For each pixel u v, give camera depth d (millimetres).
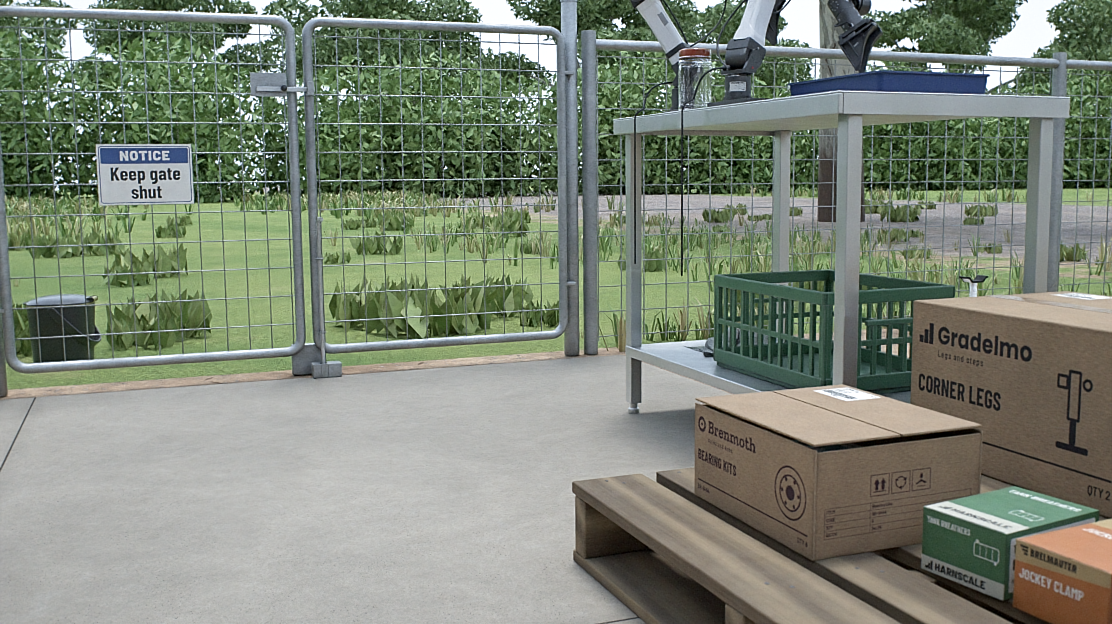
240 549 2072
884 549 1641
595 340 4311
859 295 2423
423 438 2948
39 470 2647
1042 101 2321
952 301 2116
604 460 2702
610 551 1957
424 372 3948
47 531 2183
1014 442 1908
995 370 1942
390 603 1803
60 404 3434
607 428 3045
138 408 3365
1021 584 1364
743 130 3291
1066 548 1329
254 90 3710
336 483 2519
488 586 1876
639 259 3180
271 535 2153
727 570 1523
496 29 3995
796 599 1415
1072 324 1780
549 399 3449
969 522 1439
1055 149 5058
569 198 4204
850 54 2797
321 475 2588
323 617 1747
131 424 3144
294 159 3788
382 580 1907
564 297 4210
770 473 1648
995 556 1405
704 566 1539
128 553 2052
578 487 1949
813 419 1690
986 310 1973
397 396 3519
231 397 3525
